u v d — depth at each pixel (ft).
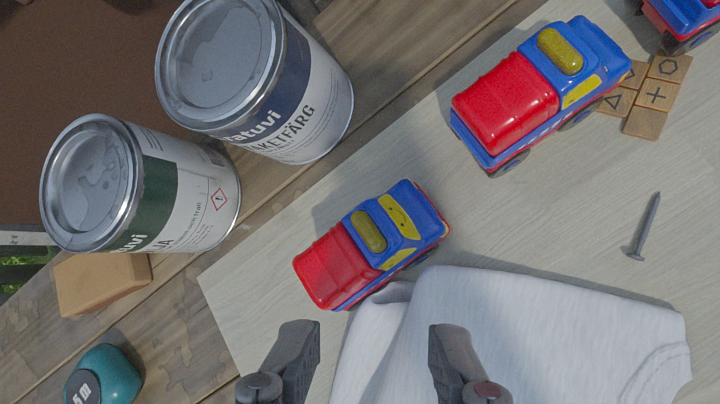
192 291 1.300
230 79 0.870
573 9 0.965
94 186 0.991
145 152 0.967
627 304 0.819
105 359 1.287
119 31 1.464
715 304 0.799
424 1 1.121
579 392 0.843
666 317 0.794
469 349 0.400
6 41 1.275
